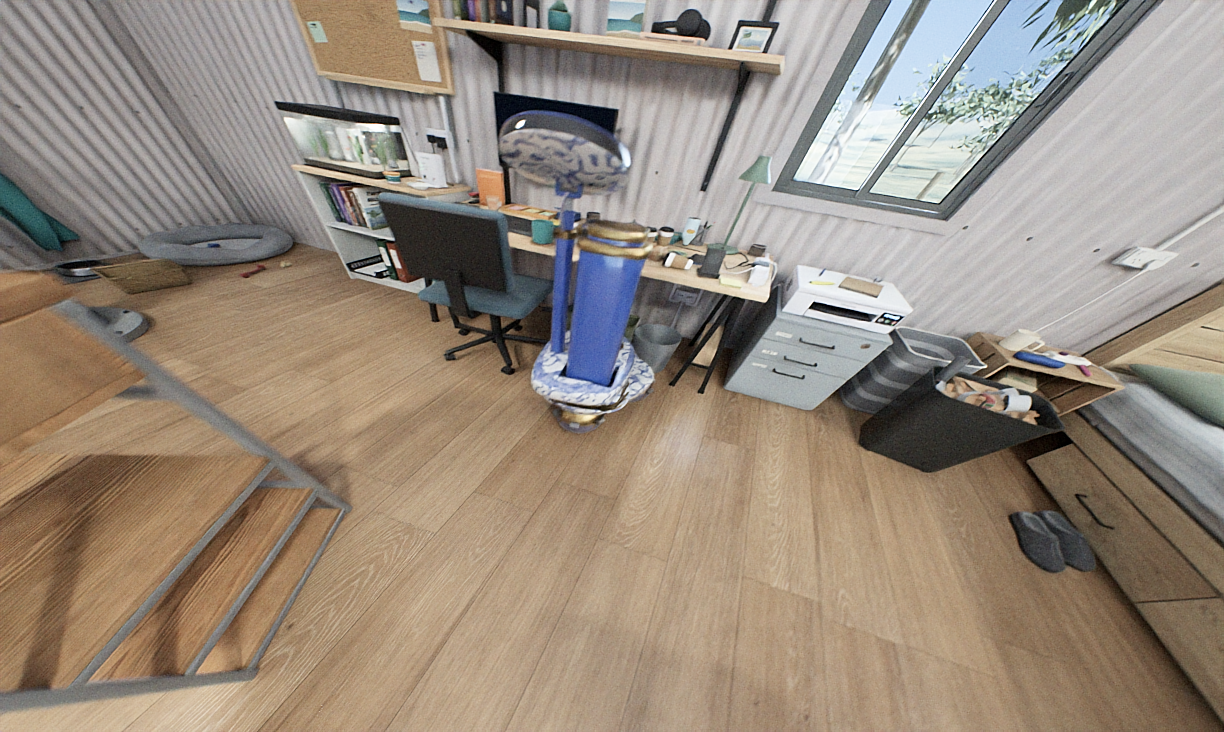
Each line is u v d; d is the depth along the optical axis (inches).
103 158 79.29
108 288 75.30
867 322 53.84
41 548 22.13
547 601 37.38
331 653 31.92
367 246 92.21
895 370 62.01
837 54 45.59
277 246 96.12
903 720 32.96
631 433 59.05
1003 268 57.48
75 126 74.49
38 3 65.55
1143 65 39.45
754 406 69.10
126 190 84.01
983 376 58.62
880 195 56.38
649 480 51.69
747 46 44.98
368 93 68.42
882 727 32.37
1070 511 54.18
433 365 67.39
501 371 67.28
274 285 84.93
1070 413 60.55
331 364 64.06
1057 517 53.67
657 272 51.08
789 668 35.16
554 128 24.88
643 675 33.33
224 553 29.71
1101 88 41.23
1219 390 47.69
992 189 50.63
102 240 84.15
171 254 82.78
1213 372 55.33
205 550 29.72
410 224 43.95
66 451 44.47
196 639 25.11
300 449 48.82
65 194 77.19
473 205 67.40
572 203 34.05
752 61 42.85
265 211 102.65
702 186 61.62
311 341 68.87
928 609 41.49
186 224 95.67
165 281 76.99
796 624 38.48
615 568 40.97
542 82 57.86
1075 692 36.46
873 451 61.78
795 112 51.48
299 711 28.78
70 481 25.70
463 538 41.66
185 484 26.54
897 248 60.38
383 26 58.20
